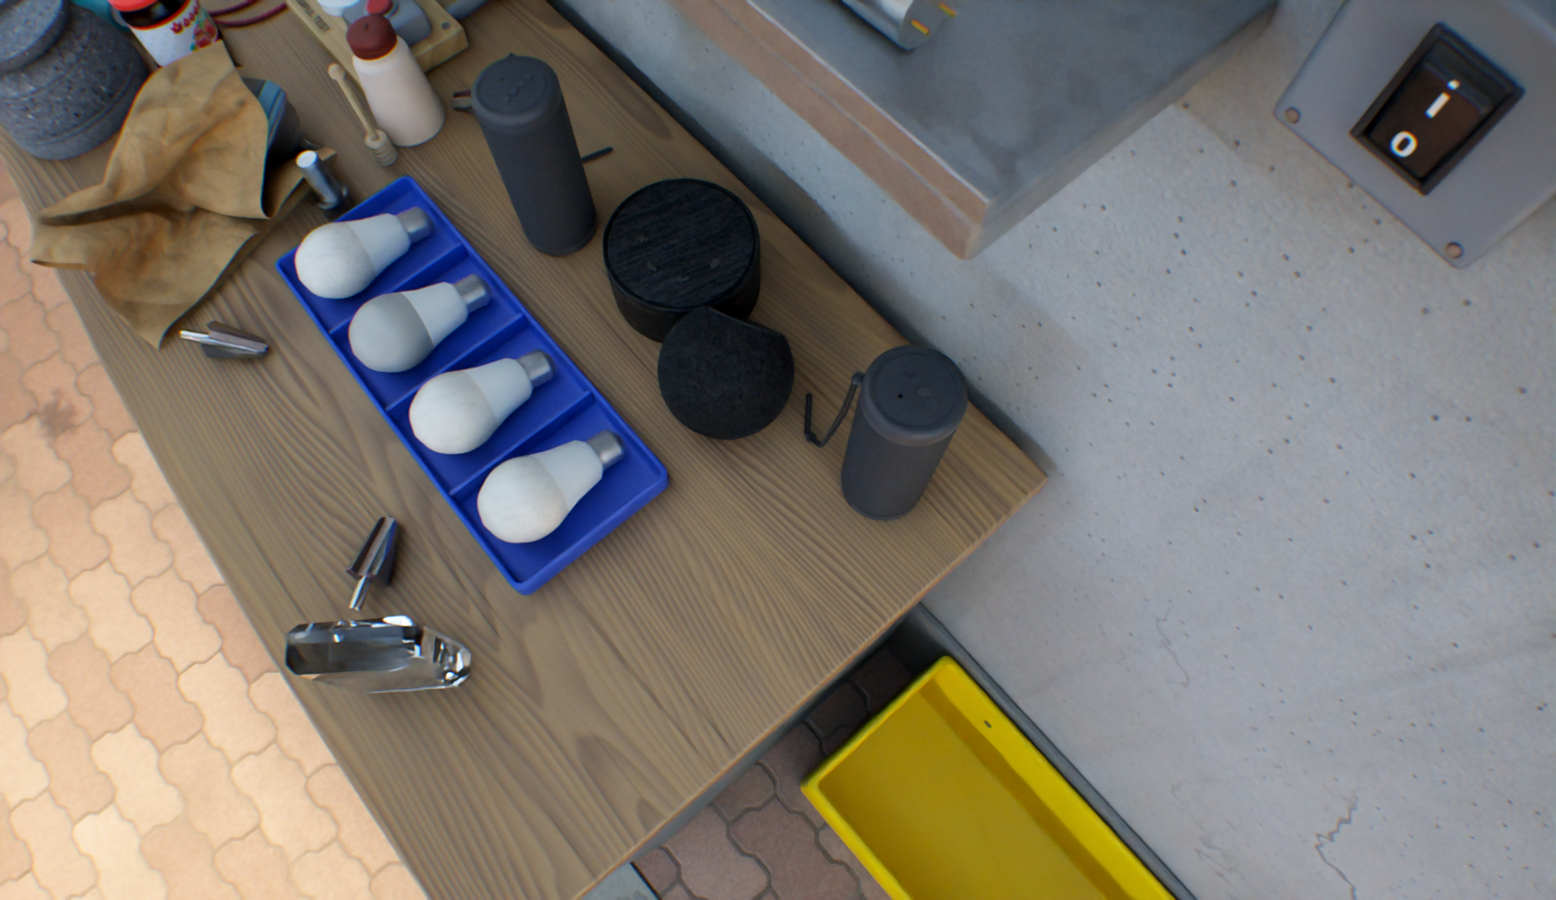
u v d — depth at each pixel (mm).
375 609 613
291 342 691
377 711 588
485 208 735
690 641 605
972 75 282
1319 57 262
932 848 1325
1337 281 362
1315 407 418
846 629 607
